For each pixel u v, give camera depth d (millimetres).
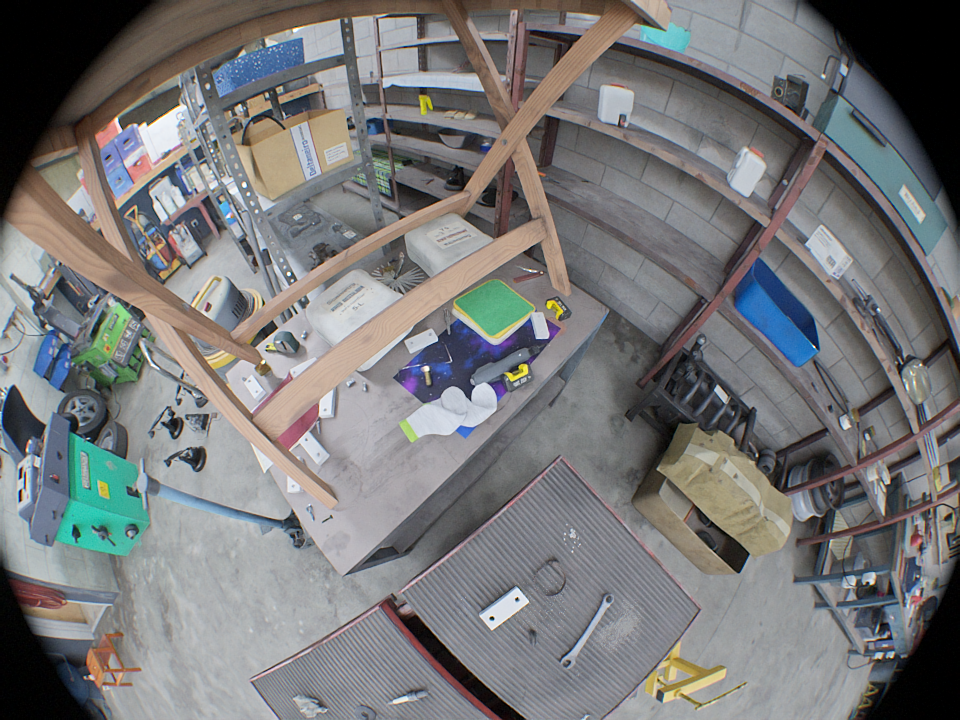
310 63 336
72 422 663
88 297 1021
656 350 1754
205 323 398
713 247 1092
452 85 1009
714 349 1449
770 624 866
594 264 1761
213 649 772
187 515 1119
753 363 1264
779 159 537
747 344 1239
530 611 441
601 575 472
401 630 423
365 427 685
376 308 691
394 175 1935
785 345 797
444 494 1046
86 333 878
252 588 1009
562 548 497
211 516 1147
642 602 439
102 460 815
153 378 1525
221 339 471
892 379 343
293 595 1032
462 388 740
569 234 1735
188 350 332
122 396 1422
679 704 739
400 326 600
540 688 363
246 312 996
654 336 1768
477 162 1420
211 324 434
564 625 428
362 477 629
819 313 771
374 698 340
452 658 527
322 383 526
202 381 360
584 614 437
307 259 1032
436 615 434
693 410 1178
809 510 964
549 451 1430
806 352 724
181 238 1836
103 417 1189
